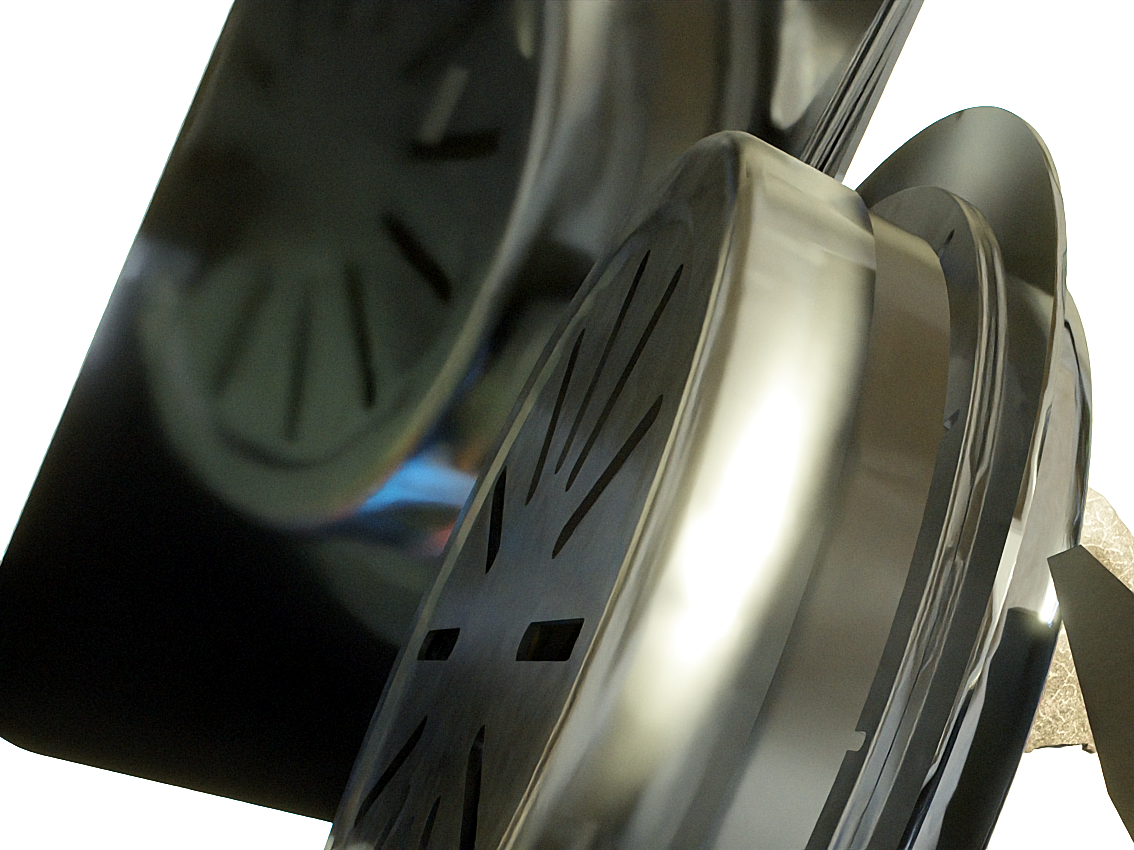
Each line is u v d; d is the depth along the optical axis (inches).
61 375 10.28
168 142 10.21
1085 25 12.47
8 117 9.84
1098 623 3.22
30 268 10.07
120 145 10.11
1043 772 13.90
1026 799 13.90
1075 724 13.78
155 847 11.17
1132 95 12.76
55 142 9.97
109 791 10.96
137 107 10.10
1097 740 3.02
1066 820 14.11
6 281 10.04
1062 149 12.63
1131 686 3.08
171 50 10.10
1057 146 12.61
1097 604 3.26
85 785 10.90
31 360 10.19
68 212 10.08
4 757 10.66
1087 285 12.99
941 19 12.01
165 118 10.17
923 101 12.10
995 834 13.86
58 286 10.16
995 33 12.20
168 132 10.20
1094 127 12.70
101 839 11.02
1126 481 13.56
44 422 10.30
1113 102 12.71
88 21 9.89
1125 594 3.25
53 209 10.05
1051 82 12.47
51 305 10.17
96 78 9.98
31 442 10.30
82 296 10.22
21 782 10.73
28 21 9.77
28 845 10.84
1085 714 13.79
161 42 10.07
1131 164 12.90
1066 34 12.42
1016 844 13.97
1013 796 13.84
